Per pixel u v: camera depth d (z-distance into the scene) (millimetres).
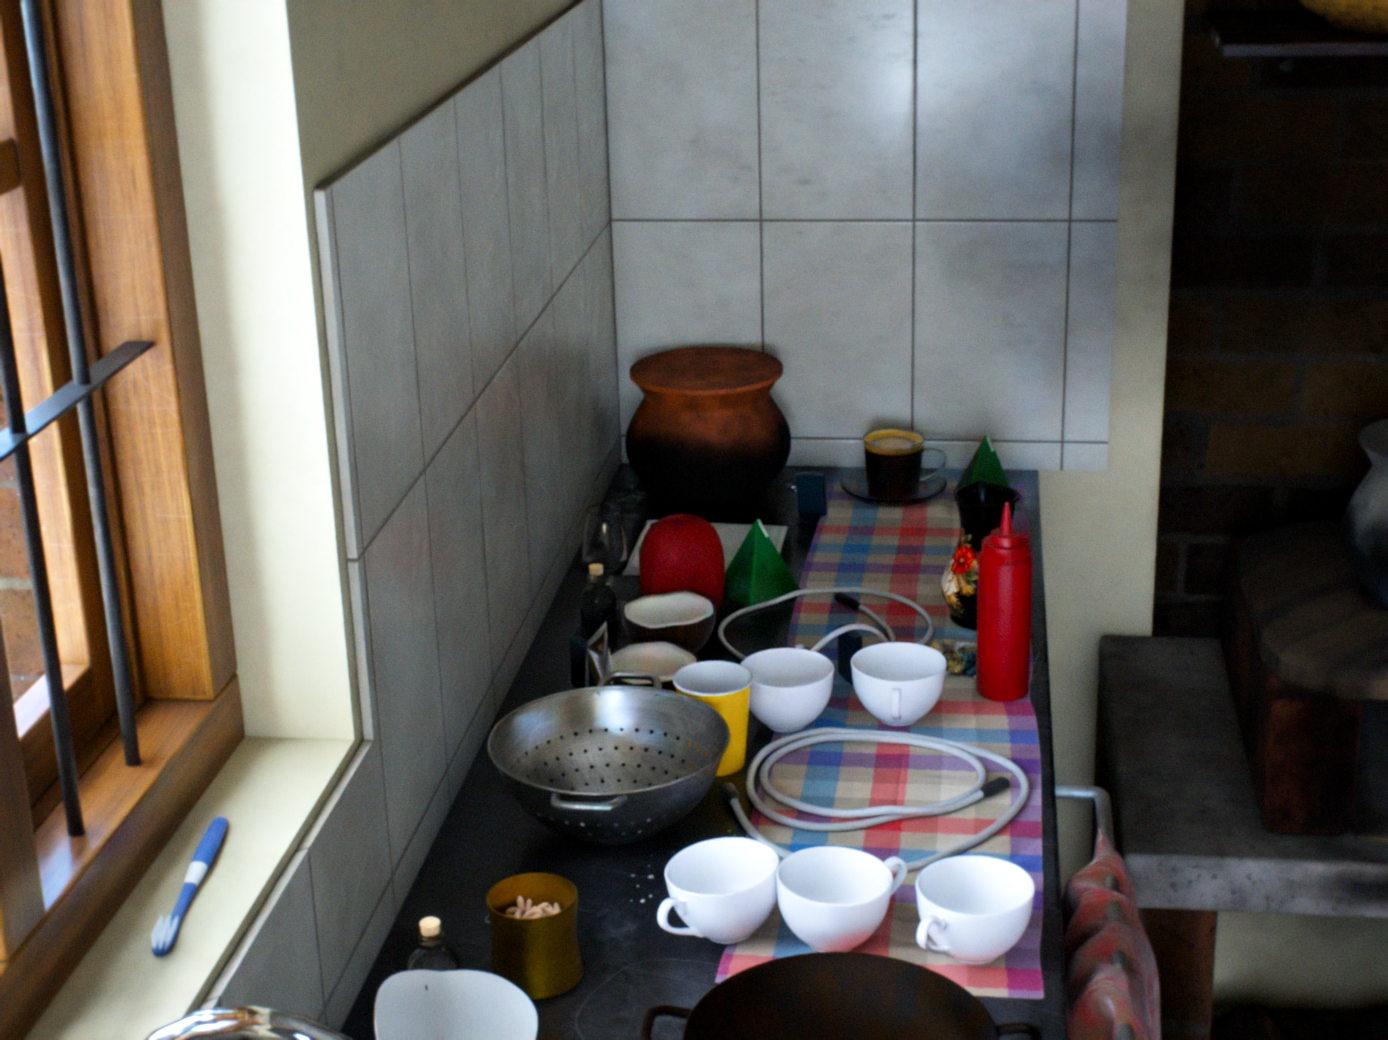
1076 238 2789
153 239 1569
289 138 1593
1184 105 2713
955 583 2391
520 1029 1670
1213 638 2959
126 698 1579
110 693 1672
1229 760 2619
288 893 1574
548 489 2487
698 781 1924
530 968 1733
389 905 1846
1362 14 2415
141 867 1558
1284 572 2626
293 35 1578
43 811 1537
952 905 1811
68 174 1549
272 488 1695
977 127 2755
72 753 1482
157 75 1558
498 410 2222
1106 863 1930
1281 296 2782
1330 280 2766
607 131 2819
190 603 1670
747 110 2785
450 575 2035
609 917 1858
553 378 2503
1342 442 2839
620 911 1867
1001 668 2215
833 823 1984
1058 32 2701
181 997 1416
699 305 2886
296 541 1709
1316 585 2583
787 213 2826
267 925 1529
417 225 1893
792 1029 1655
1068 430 2881
